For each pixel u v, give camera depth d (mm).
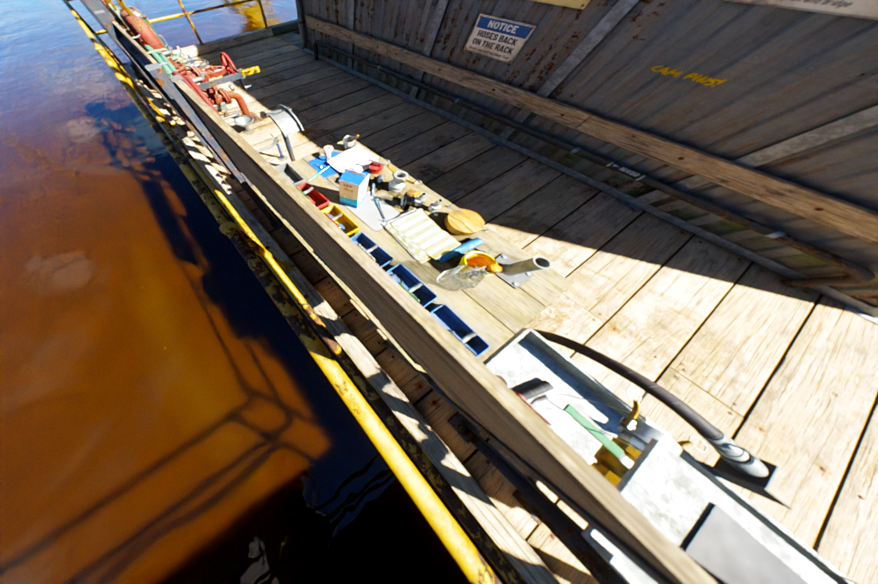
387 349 1438
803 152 1247
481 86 2191
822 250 1353
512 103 2087
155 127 1215
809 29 1044
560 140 1992
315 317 1007
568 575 954
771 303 1478
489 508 975
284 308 667
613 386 1285
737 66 1224
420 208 1047
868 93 1043
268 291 702
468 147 2438
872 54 992
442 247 906
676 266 1639
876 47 979
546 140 2036
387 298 320
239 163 773
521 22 1740
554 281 837
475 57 2115
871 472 1068
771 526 707
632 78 1522
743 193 1445
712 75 1299
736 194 1507
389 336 763
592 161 1888
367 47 2895
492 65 2055
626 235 1790
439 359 321
